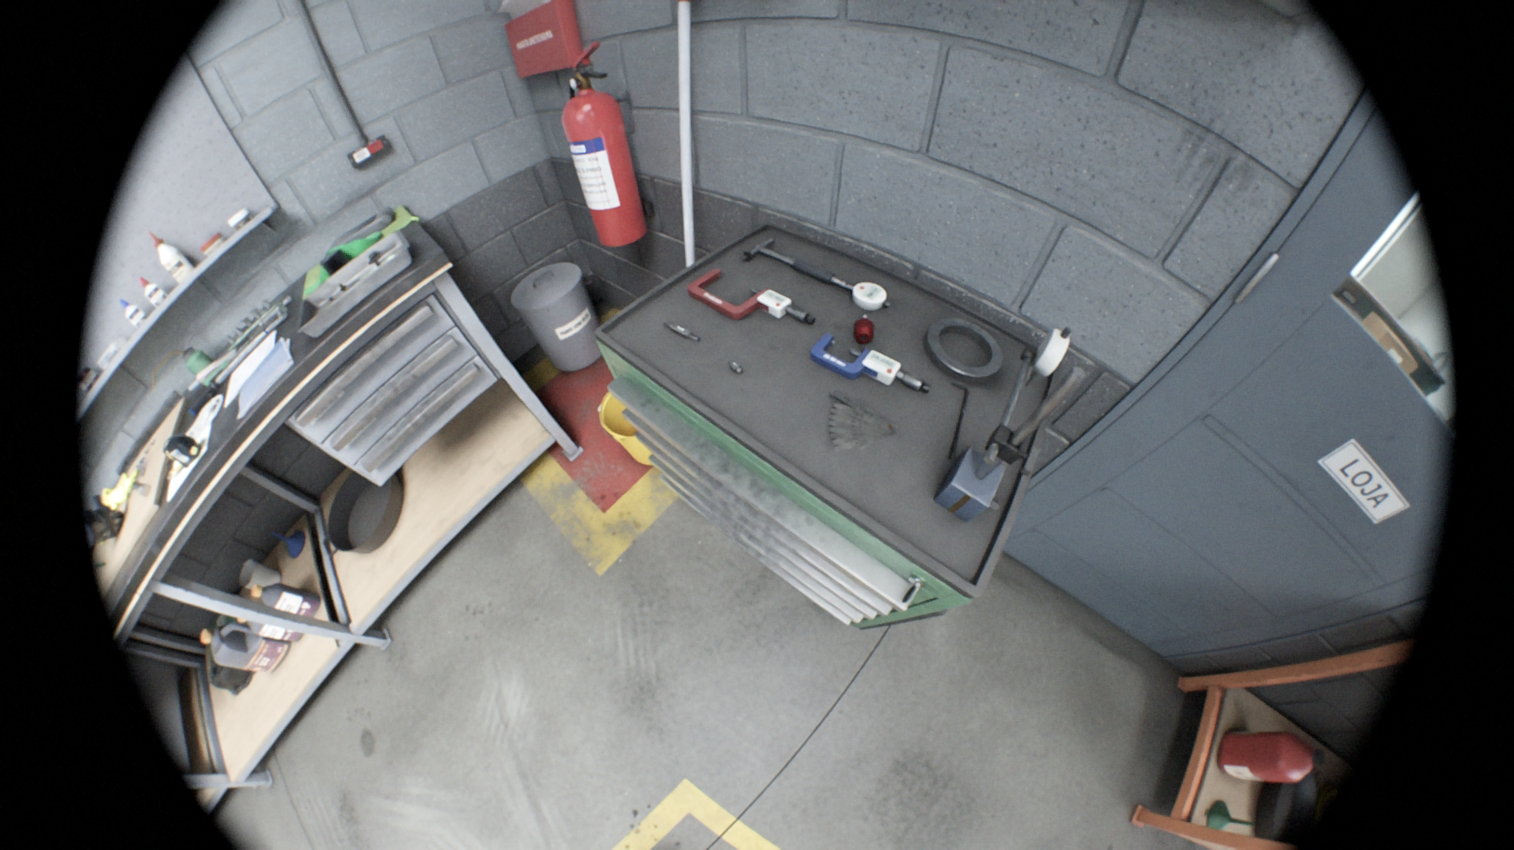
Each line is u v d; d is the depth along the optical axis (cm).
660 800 69.4
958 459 42.5
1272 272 23.4
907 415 48.8
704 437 54.5
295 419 45.9
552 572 105.7
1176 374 42.3
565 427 137.4
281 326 50.4
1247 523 41.4
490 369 92.2
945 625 96.4
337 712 65.6
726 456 52.7
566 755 74.3
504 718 78.1
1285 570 36.2
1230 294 29.5
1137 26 18.9
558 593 102.0
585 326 142.6
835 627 98.0
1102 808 55.4
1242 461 38.5
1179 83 20.1
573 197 129.9
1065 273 47.6
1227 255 27.5
